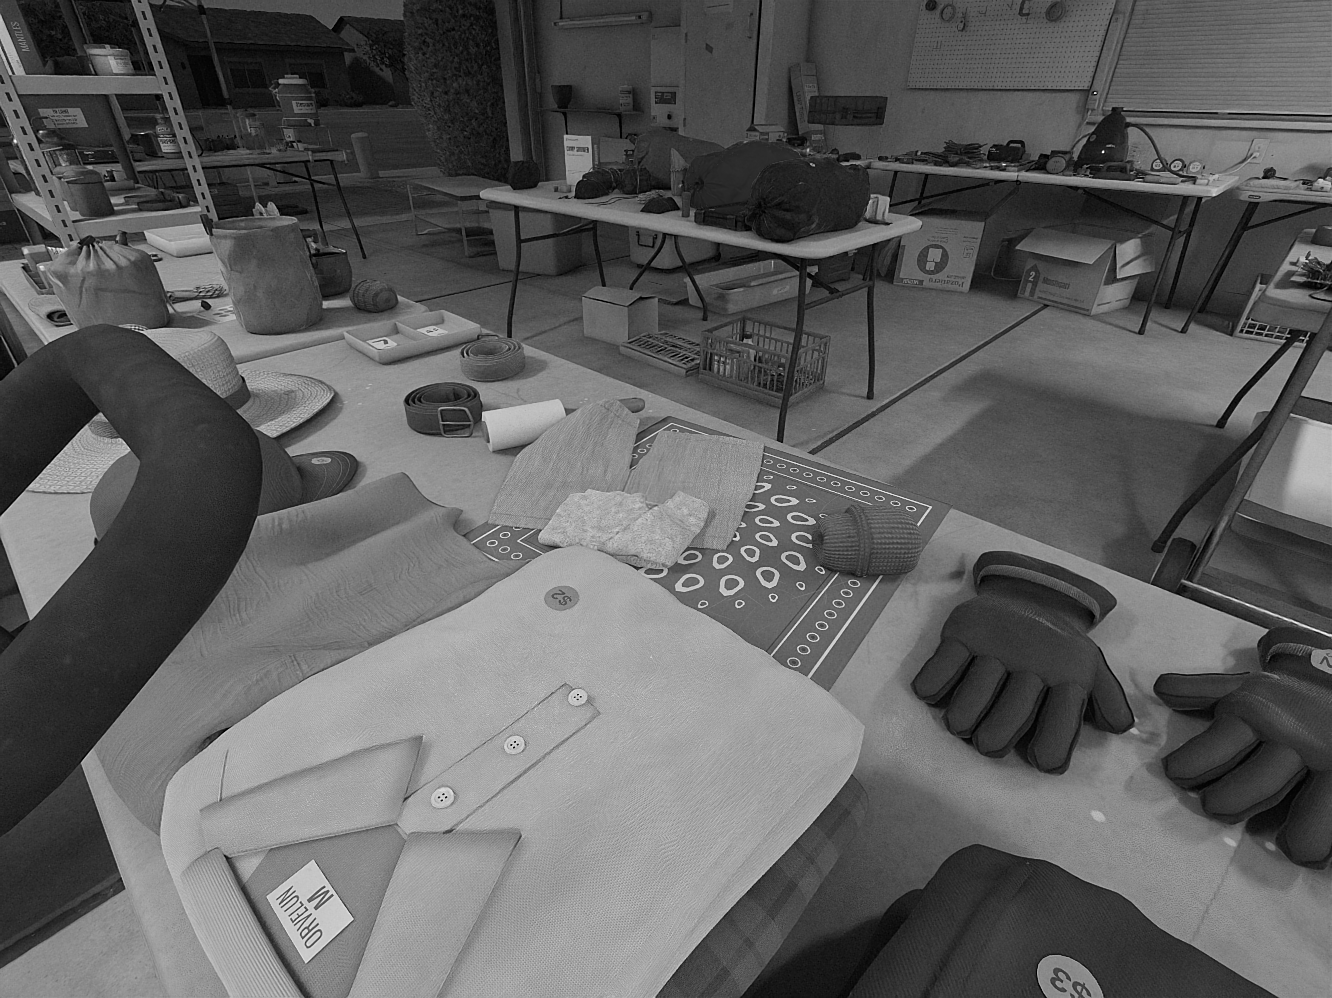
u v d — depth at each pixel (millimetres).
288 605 576
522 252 4640
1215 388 2968
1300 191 3109
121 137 2524
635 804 313
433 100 7862
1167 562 1595
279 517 620
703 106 5294
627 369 3130
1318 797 419
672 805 313
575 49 6268
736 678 385
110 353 197
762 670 388
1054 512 2094
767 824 314
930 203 4415
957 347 3419
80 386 220
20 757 135
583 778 328
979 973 260
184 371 192
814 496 769
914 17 4489
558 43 6384
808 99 5021
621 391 1030
